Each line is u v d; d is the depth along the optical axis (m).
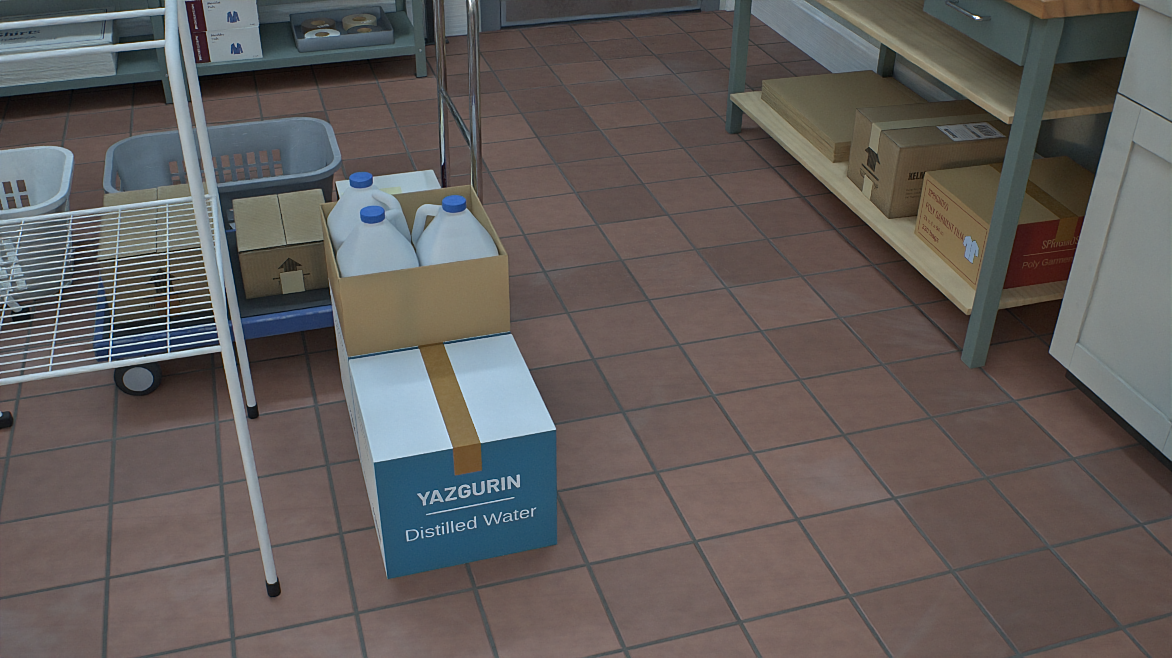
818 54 4.319
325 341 2.714
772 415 2.485
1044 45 2.225
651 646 1.941
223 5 3.859
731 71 3.658
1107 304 2.349
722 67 4.273
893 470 2.332
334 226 2.257
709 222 3.233
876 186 2.992
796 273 2.997
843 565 2.105
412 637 1.954
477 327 2.232
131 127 3.777
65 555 2.108
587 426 2.448
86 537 2.149
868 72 3.679
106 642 1.937
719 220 3.243
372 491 2.084
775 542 2.155
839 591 2.050
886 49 3.757
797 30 4.449
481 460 1.986
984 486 2.292
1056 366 2.648
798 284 2.950
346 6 4.366
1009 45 2.306
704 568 2.097
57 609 1.996
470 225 2.166
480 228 2.187
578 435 2.422
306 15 4.255
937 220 2.773
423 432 1.989
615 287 2.931
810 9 4.330
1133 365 2.302
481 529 2.070
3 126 3.781
